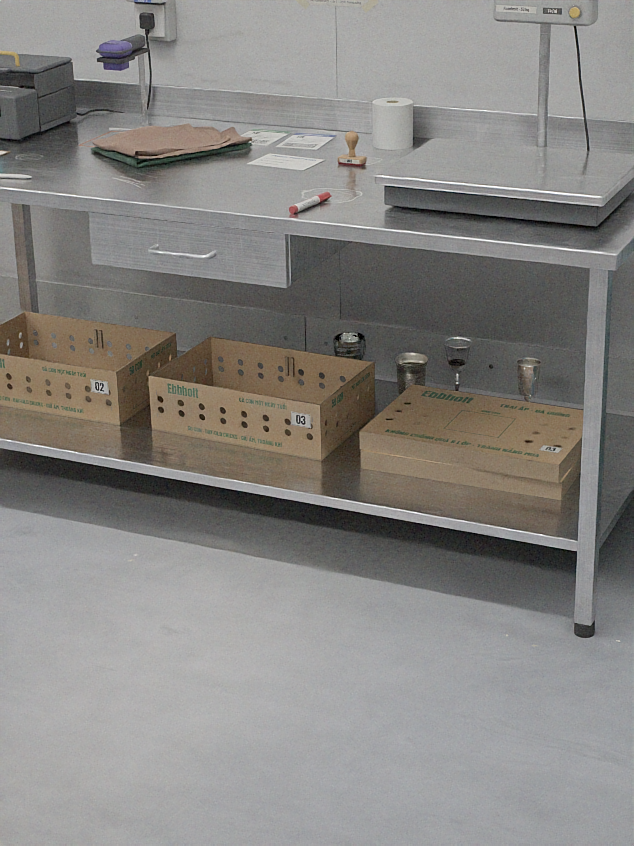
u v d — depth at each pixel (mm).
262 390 4321
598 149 3973
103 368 4503
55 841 3006
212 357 4354
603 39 3957
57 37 4572
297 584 3863
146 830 3030
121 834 3020
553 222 3459
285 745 3268
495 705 3382
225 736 3300
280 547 4034
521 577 3872
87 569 3951
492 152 3697
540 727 3307
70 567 3962
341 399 4003
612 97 3998
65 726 3344
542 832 3001
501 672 3496
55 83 4291
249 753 3245
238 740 3287
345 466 3922
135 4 4374
